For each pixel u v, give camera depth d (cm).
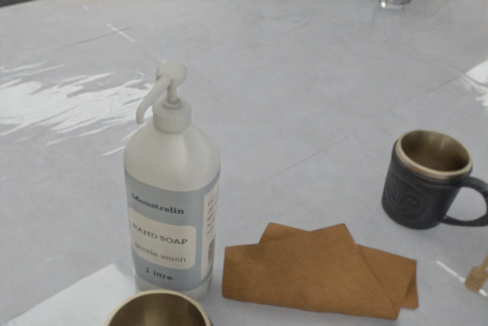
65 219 67.0
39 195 70.0
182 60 100.0
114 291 59.1
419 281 62.8
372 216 70.8
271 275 56.4
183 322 48.6
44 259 61.9
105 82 92.4
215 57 101.7
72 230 65.6
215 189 49.3
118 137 80.6
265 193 72.9
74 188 71.4
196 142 46.0
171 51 102.5
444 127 88.1
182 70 42.4
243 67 99.4
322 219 69.8
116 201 70.0
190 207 47.6
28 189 70.7
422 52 108.6
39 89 89.5
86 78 93.0
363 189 74.9
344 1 126.7
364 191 74.5
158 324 49.5
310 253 58.3
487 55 109.1
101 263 61.8
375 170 78.3
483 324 58.7
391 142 83.9
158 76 42.1
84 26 108.4
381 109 91.0
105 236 65.2
